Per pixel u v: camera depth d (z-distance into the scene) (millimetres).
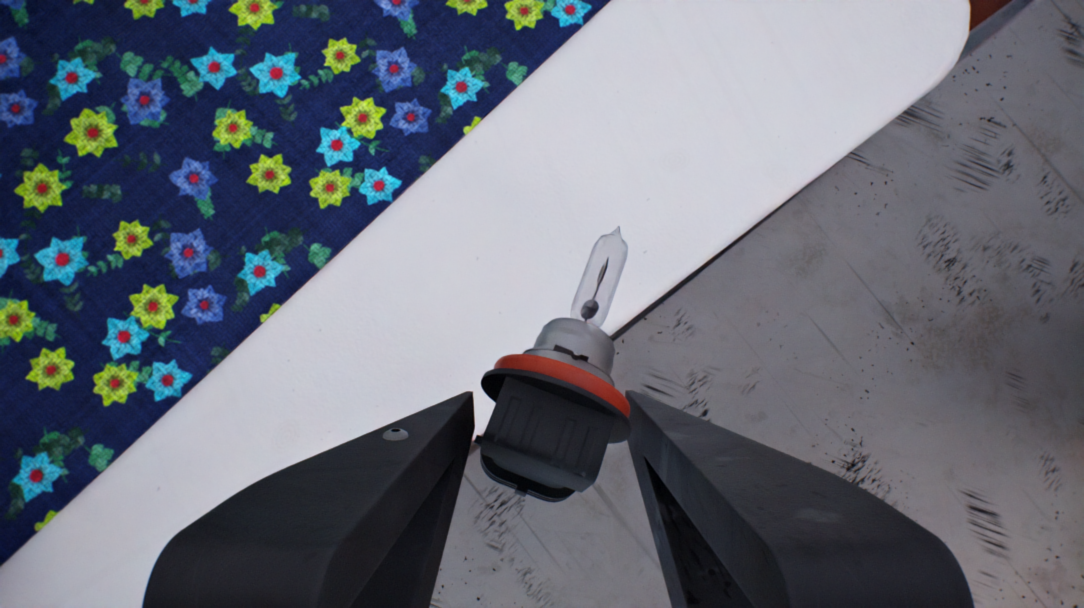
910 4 259
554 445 115
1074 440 308
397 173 238
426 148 240
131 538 220
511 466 133
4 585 217
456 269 237
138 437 223
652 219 243
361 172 237
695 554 109
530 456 115
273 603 67
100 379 224
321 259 233
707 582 105
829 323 309
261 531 74
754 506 80
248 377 229
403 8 245
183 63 239
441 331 234
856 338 309
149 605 68
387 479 90
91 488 222
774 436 301
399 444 105
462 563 288
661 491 120
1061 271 318
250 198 234
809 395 304
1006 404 308
